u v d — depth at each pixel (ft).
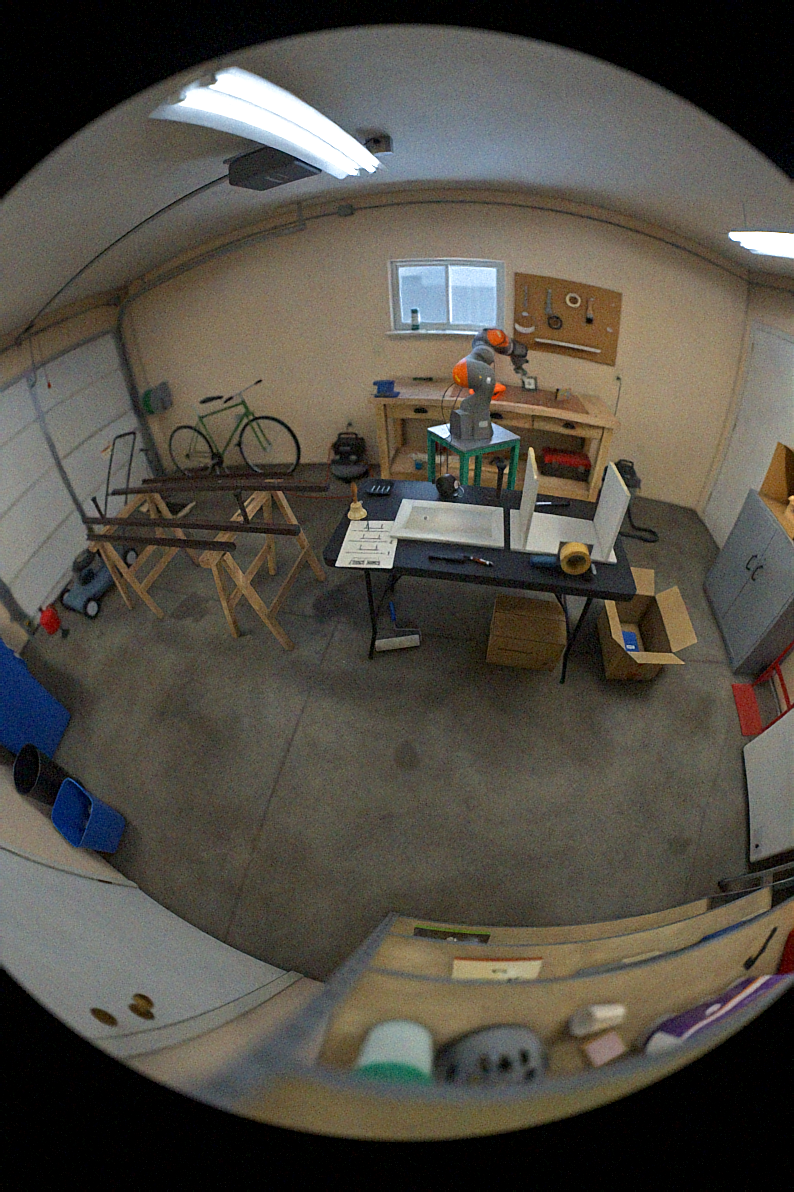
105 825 3.329
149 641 6.669
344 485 10.499
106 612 7.317
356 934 3.107
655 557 7.830
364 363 8.991
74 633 6.807
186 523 5.295
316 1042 1.007
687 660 5.702
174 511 9.746
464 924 3.076
